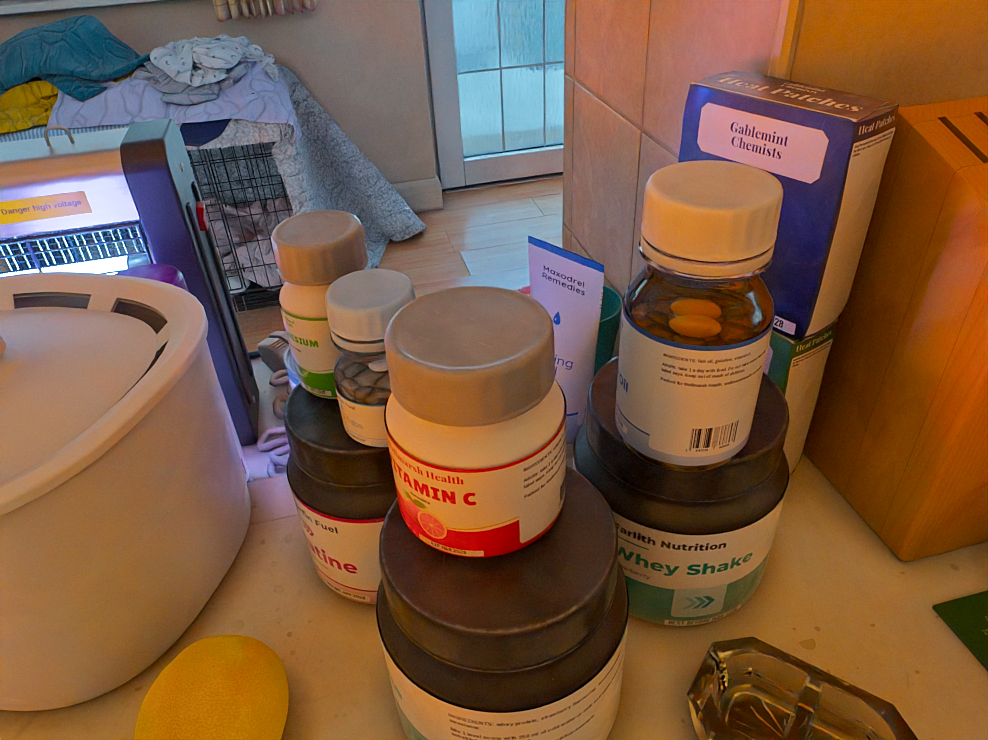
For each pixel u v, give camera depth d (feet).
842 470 1.423
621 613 0.956
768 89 1.151
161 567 1.145
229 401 2.034
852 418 1.364
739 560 1.129
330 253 1.047
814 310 1.190
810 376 1.316
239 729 0.954
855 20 1.187
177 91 6.930
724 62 1.353
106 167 1.629
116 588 1.075
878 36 1.213
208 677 0.979
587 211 2.253
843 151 1.040
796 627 1.215
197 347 1.156
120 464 1.019
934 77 1.284
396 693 1.004
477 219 9.689
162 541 1.136
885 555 1.325
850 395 1.358
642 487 1.079
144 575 1.115
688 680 1.149
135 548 1.084
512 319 0.823
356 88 8.907
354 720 1.122
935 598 1.248
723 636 1.208
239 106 6.875
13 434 1.017
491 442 0.799
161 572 1.148
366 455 1.090
